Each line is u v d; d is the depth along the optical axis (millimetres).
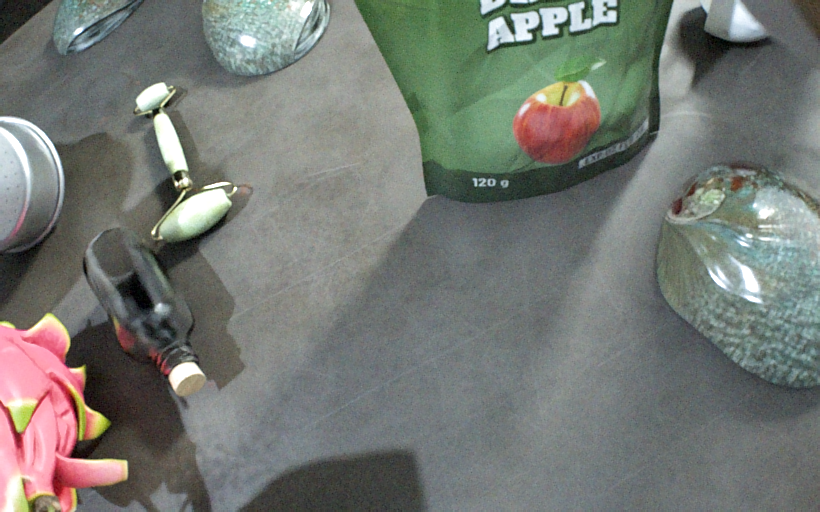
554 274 257
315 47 389
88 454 268
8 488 184
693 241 217
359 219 302
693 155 269
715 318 211
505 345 246
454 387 242
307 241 303
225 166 350
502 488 214
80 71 467
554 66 211
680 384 215
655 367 222
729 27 279
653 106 265
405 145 320
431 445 231
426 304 266
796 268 191
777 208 206
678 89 292
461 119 235
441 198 295
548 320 246
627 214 262
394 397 246
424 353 254
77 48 484
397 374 252
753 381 206
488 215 283
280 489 236
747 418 199
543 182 269
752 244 200
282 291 291
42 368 246
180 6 474
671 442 204
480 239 277
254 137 357
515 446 222
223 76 400
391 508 221
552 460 215
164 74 423
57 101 452
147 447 262
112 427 273
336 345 267
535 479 212
